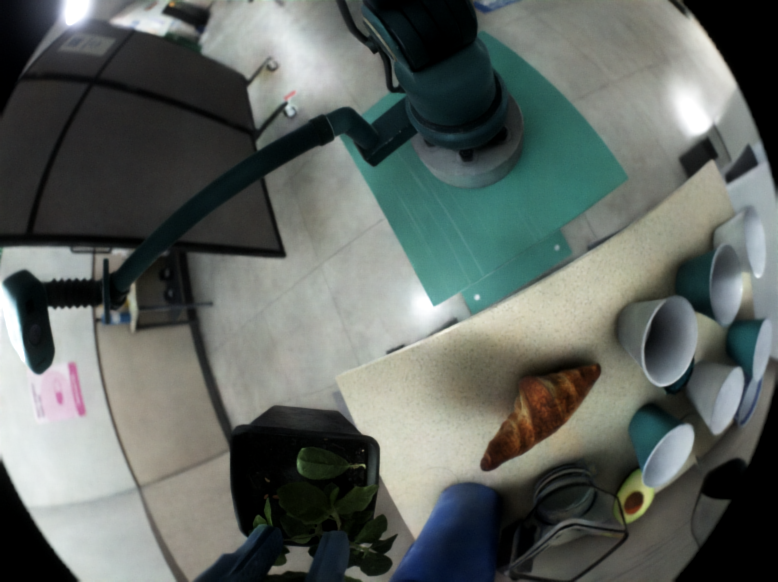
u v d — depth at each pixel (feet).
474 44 0.436
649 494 0.365
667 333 0.451
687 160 1.321
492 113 0.637
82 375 3.156
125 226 1.779
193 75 3.350
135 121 2.034
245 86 4.944
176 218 0.642
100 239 1.464
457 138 0.706
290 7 5.342
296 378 4.803
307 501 0.318
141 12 5.674
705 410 0.245
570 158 0.775
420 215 1.111
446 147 0.782
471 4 0.302
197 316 7.168
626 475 0.516
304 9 4.940
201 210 0.669
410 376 1.053
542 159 0.837
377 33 0.390
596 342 0.690
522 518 0.768
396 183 1.162
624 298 0.632
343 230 4.156
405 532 1.334
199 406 5.981
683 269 0.444
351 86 4.053
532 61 2.479
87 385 3.197
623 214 2.140
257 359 5.439
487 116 0.647
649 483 0.318
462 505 0.764
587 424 0.683
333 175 4.249
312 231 4.488
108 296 0.561
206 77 3.712
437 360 0.995
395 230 1.172
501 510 0.764
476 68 0.487
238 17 7.844
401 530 1.373
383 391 1.117
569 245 2.563
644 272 0.583
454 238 1.041
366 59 3.882
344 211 4.142
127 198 1.851
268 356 5.218
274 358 5.116
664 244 0.523
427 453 1.014
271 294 5.084
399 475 1.082
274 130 5.118
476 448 0.907
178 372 5.896
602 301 0.680
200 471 4.368
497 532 0.604
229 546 1.404
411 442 1.052
